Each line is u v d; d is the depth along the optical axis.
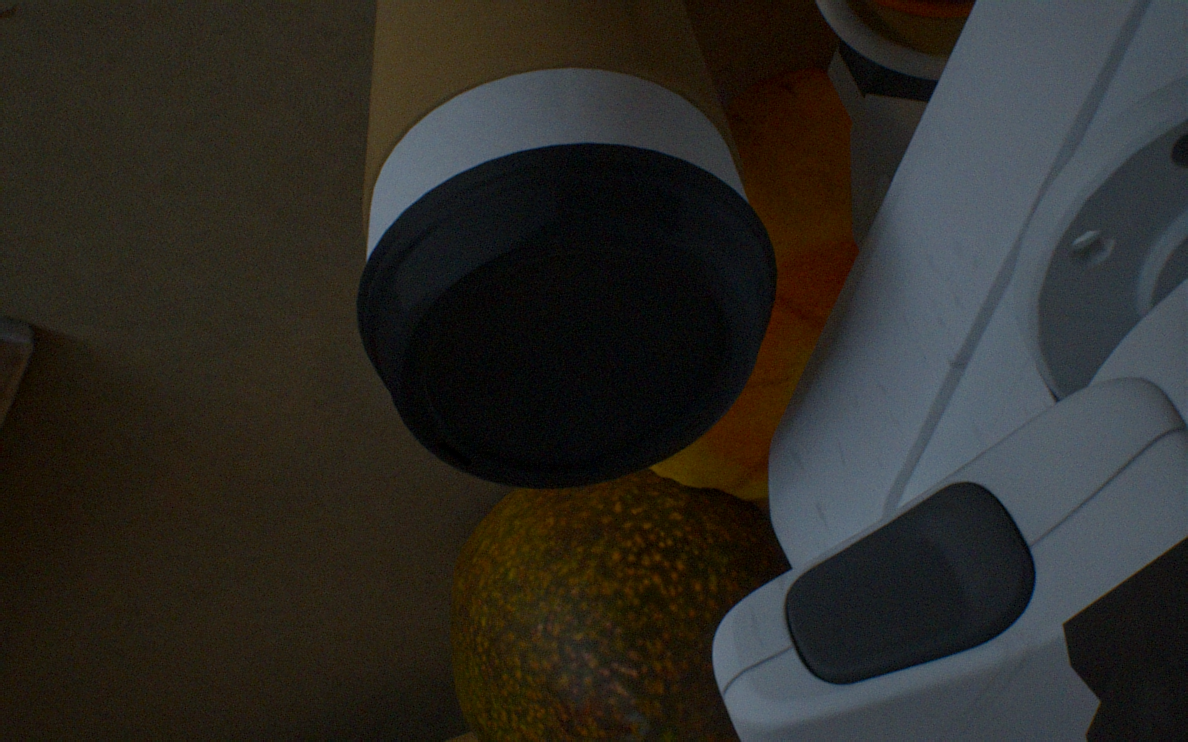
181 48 0.565
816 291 0.574
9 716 0.705
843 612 0.382
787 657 0.383
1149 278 0.425
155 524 0.662
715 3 0.573
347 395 0.639
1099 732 0.113
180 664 0.698
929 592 0.379
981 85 0.465
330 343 0.627
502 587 0.612
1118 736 0.112
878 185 0.508
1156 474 0.365
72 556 0.666
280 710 0.715
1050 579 0.369
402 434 0.650
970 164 0.466
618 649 0.595
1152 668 0.114
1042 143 0.449
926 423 0.473
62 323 0.614
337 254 0.609
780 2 0.574
